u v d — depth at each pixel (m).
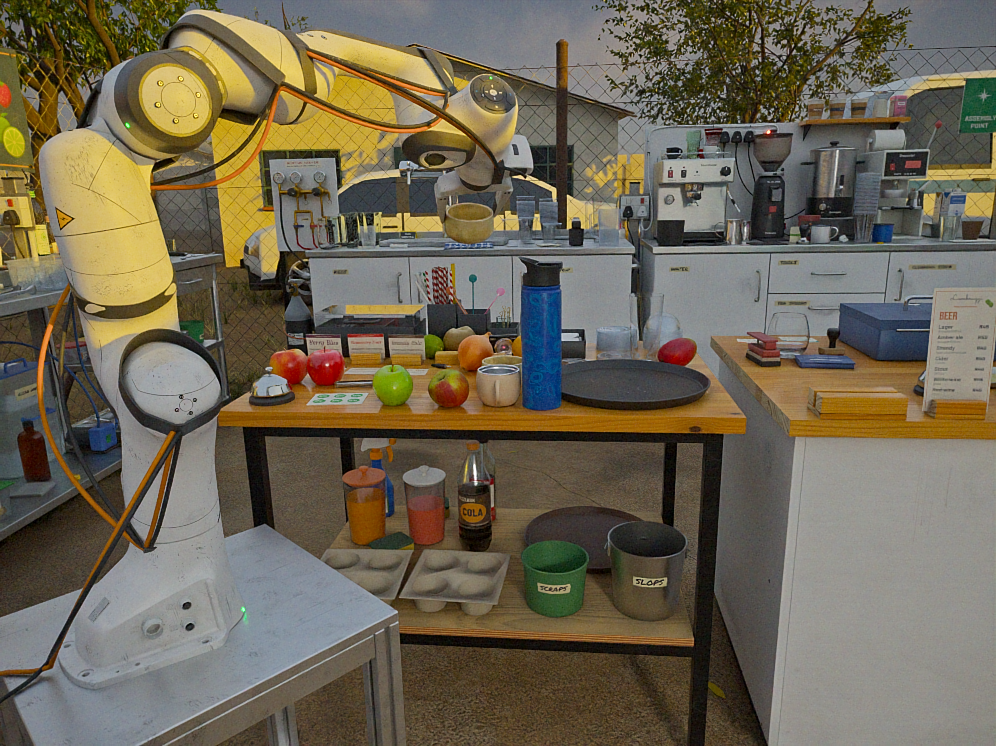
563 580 1.416
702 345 3.229
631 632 1.391
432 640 1.428
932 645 1.311
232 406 1.344
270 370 1.361
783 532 1.306
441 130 1.023
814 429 1.203
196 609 0.900
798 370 1.527
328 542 2.408
